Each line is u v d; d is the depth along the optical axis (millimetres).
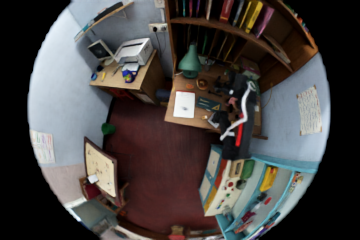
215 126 608
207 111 656
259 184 266
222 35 467
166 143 1304
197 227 678
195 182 1115
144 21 494
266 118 585
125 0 222
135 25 526
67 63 334
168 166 1209
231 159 249
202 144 1279
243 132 245
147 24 531
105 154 690
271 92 491
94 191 540
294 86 239
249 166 537
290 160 162
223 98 677
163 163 1224
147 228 632
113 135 1350
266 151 471
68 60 332
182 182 1125
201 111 658
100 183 583
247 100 246
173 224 759
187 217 847
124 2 239
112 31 534
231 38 436
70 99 525
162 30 557
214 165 881
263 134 582
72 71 461
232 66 744
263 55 494
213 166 897
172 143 1302
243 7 149
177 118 652
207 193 719
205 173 1062
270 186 210
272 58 393
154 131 1356
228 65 762
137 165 1214
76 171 435
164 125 1374
